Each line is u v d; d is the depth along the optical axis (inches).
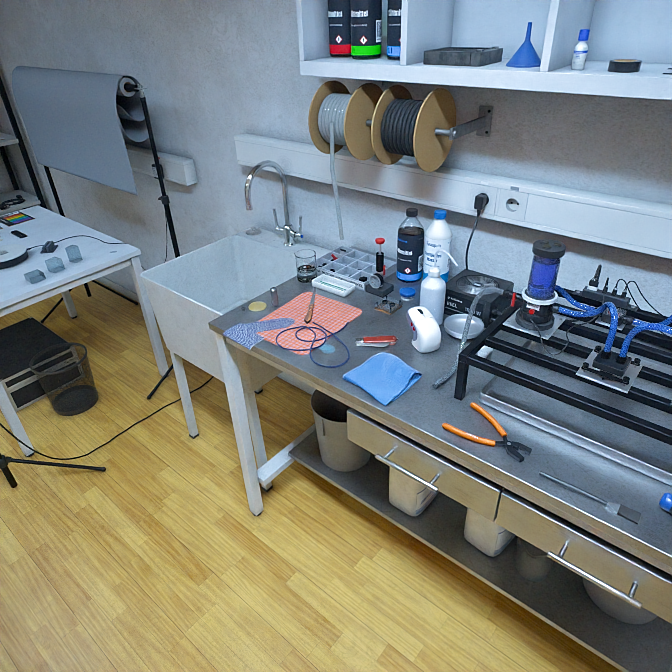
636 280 54.85
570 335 56.55
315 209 81.36
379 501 71.72
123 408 103.81
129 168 91.34
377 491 73.17
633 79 39.82
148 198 113.40
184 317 73.94
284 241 85.61
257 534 78.11
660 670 52.75
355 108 57.21
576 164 53.67
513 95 54.72
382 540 76.39
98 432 98.25
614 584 39.28
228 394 67.96
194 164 96.91
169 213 94.85
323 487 85.07
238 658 63.50
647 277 54.01
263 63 75.16
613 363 41.82
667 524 36.44
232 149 87.98
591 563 39.86
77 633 66.83
